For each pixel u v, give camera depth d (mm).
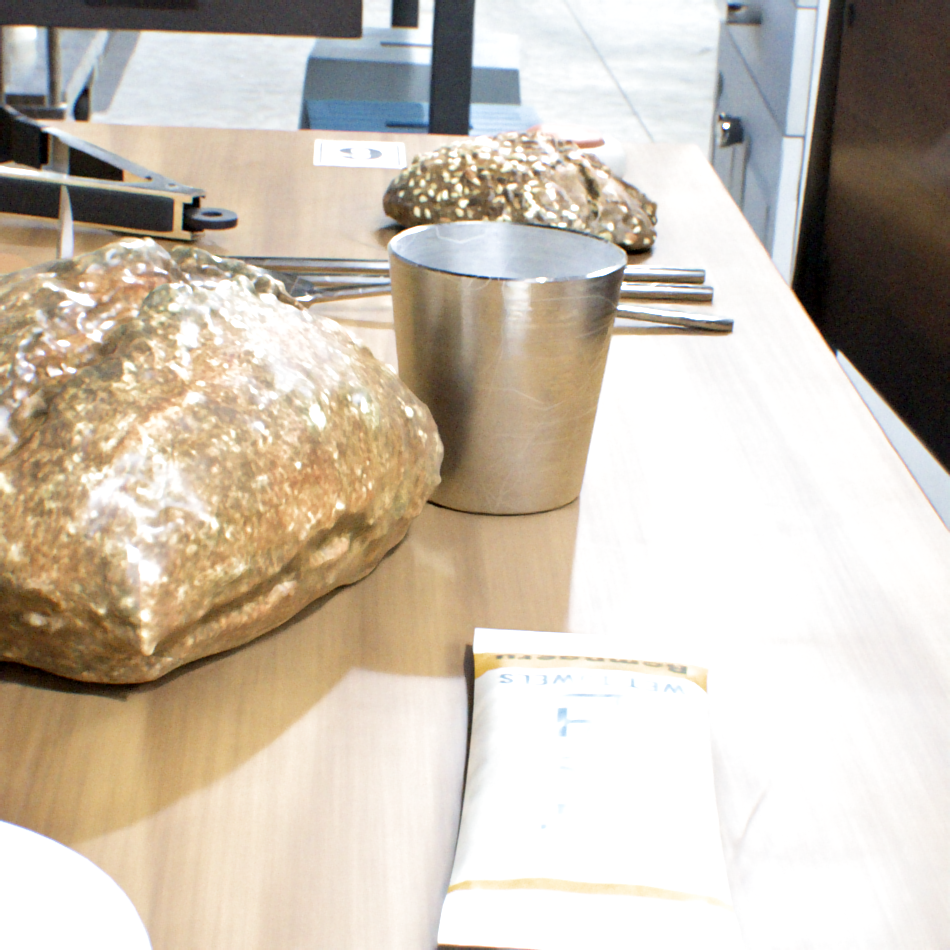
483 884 498
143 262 643
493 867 503
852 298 1081
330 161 1191
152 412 590
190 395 598
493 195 1023
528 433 717
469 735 584
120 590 573
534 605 664
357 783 557
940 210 957
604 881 499
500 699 577
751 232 1092
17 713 584
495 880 499
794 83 2359
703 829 523
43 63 4303
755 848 536
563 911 492
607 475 769
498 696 579
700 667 610
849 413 843
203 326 617
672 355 900
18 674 605
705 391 859
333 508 620
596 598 671
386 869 520
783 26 2435
